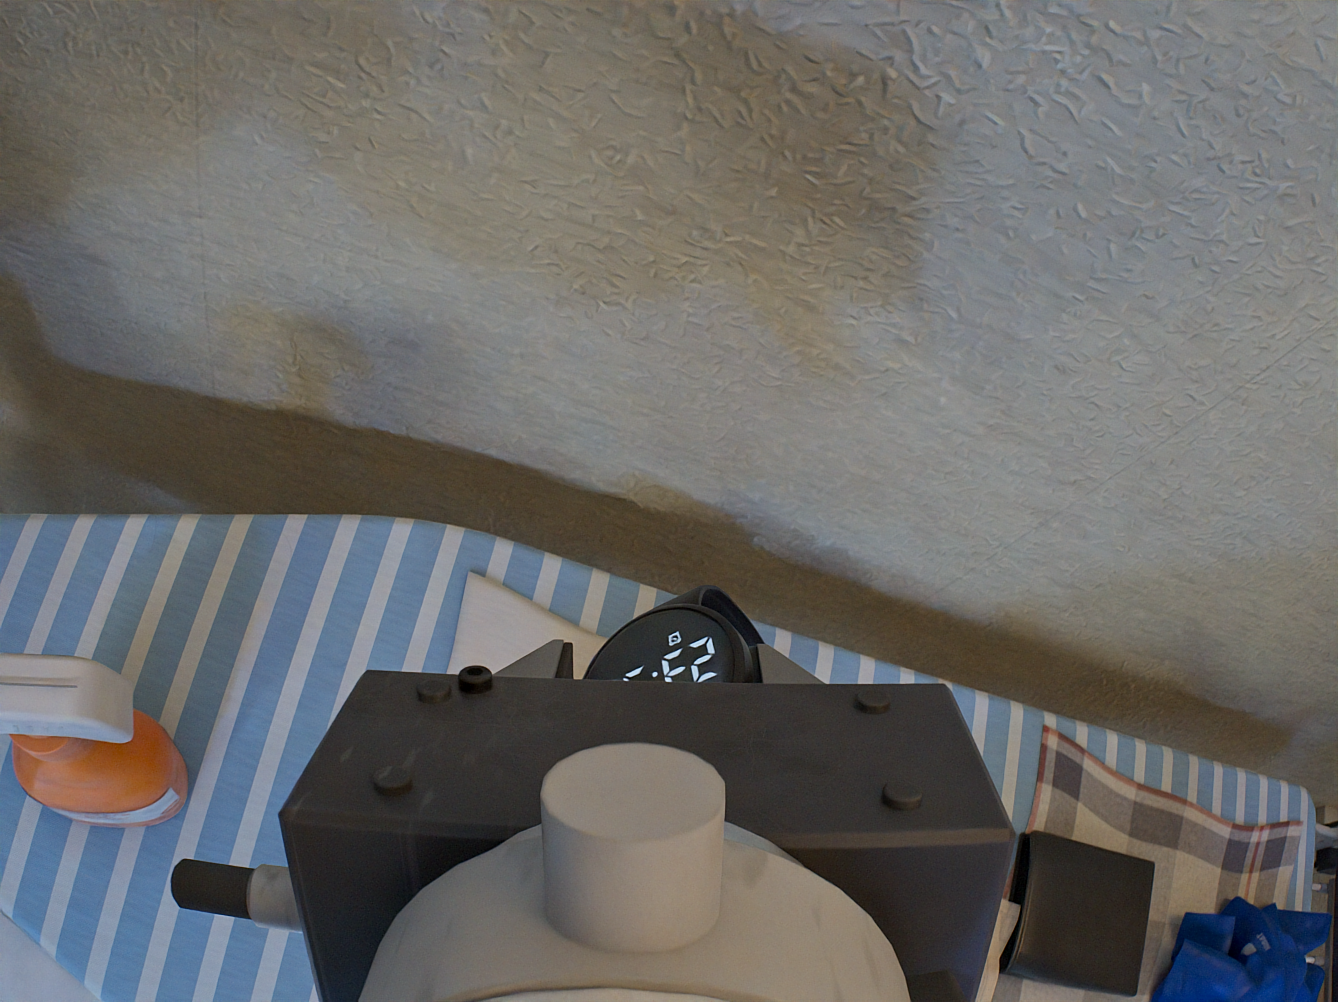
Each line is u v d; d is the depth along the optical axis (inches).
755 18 14.49
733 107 16.16
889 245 18.11
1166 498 22.77
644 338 22.18
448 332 23.49
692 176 17.74
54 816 19.16
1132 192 15.46
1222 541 23.74
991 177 16.10
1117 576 26.46
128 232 22.30
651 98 16.35
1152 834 26.89
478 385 25.19
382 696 7.11
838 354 21.20
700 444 25.40
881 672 26.37
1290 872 27.91
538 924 4.22
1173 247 16.20
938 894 5.67
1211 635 28.23
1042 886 24.33
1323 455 19.75
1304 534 22.52
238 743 21.12
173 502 36.61
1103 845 26.29
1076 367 19.67
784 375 22.24
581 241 19.87
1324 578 24.00
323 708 22.00
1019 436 22.15
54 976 19.05
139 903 19.08
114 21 16.38
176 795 18.70
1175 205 15.39
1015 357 19.91
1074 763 26.99
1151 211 15.67
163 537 22.29
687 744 6.58
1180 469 21.66
